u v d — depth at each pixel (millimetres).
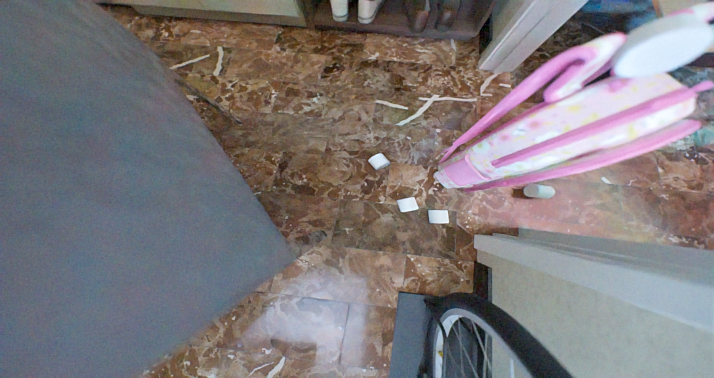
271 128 693
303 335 522
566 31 814
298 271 565
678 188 629
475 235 584
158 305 111
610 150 271
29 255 83
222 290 153
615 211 610
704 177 639
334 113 709
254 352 512
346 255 577
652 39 190
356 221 604
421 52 785
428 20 756
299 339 520
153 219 140
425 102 721
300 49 792
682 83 740
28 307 75
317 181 639
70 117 140
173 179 185
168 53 788
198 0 722
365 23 744
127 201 133
